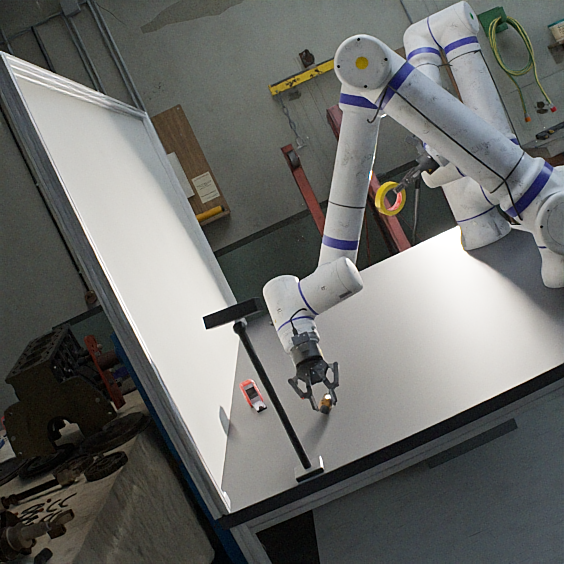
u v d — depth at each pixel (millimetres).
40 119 1596
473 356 1774
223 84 4163
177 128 4167
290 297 1955
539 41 4193
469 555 1904
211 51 4135
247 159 4224
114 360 2420
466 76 2700
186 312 2273
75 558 1566
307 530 2937
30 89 1619
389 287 2841
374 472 1544
